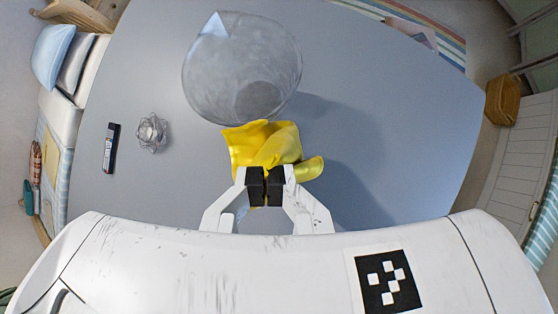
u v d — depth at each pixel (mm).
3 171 1000
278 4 344
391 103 263
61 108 809
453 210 560
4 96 829
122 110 541
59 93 892
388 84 263
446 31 505
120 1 1046
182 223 456
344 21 288
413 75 235
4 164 997
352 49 289
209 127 420
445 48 536
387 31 249
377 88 274
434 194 220
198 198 435
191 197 443
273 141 132
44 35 638
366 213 288
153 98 486
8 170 1048
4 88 805
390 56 254
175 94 456
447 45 523
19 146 1101
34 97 1084
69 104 801
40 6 744
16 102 946
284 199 79
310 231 52
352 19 280
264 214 374
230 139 217
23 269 772
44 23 853
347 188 306
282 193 79
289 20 337
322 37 312
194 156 437
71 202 727
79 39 723
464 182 527
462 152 185
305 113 338
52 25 674
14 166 1100
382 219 272
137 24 524
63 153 857
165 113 469
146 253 51
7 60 736
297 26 332
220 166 411
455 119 192
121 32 559
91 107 624
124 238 58
